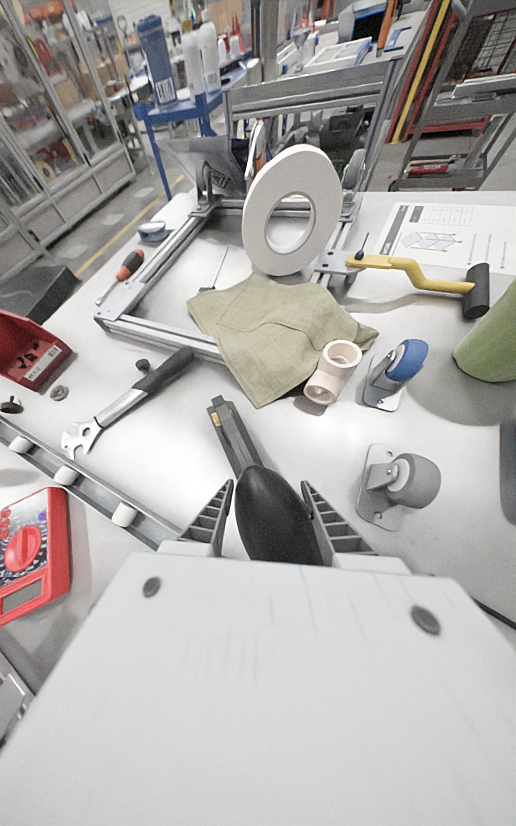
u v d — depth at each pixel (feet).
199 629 0.192
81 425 1.034
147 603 0.217
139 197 9.616
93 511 0.859
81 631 0.200
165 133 13.871
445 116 4.381
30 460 0.971
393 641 0.172
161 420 0.998
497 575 0.594
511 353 0.698
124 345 1.275
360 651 0.169
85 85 8.689
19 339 1.371
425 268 1.155
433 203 1.401
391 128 7.672
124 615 0.209
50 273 6.169
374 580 0.218
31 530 0.790
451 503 0.682
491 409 0.787
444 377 0.869
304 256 1.218
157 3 17.779
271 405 0.940
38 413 1.144
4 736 0.543
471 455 0.732
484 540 0.631
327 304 1.005
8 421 1.132
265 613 0.199
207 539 0.379
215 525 0.384
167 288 1.463
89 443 0.981
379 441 0.801
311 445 0.835
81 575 0.764
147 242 1.800
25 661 0.680
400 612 0.190
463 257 1.143
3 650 0.702
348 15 2.903
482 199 1.337
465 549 0.629
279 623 0.191
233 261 1.478
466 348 0.824
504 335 0.688
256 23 3.408
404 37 2.750
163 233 1.764
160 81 2.948
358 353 0.758
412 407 0.837
